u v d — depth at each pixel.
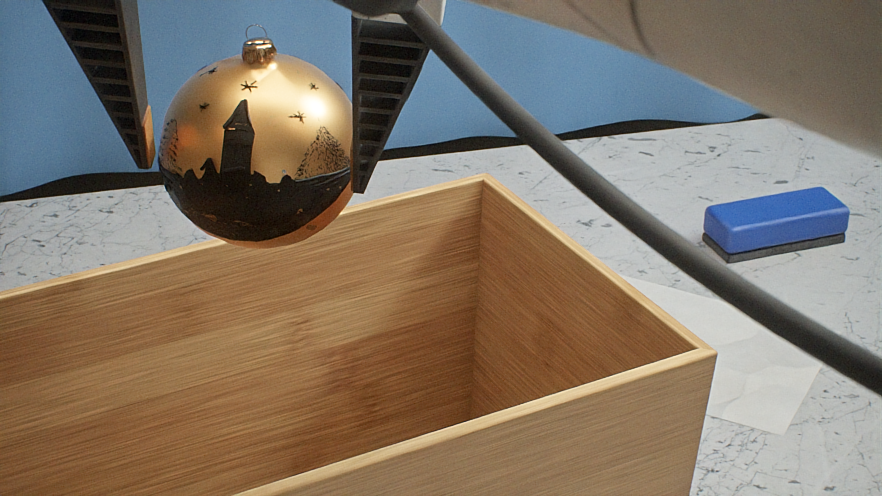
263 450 0.859
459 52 0.369
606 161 1.567
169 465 0.834
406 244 0.853
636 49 0.199
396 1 0.284
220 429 0.841
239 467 0.856
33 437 0.791
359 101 0.656
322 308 0.843
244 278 0.814
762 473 1.182
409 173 1.536
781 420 1.234
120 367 0.799
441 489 0.691
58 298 0.769
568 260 0.809
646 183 1.533
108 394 0.802
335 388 0.866
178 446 0.833
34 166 1.486
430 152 1.920
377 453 0.669
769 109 0.172
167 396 0.818
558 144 0.334
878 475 1.184
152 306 0.795
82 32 0.647
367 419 0.884
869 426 1.232
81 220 1.447
